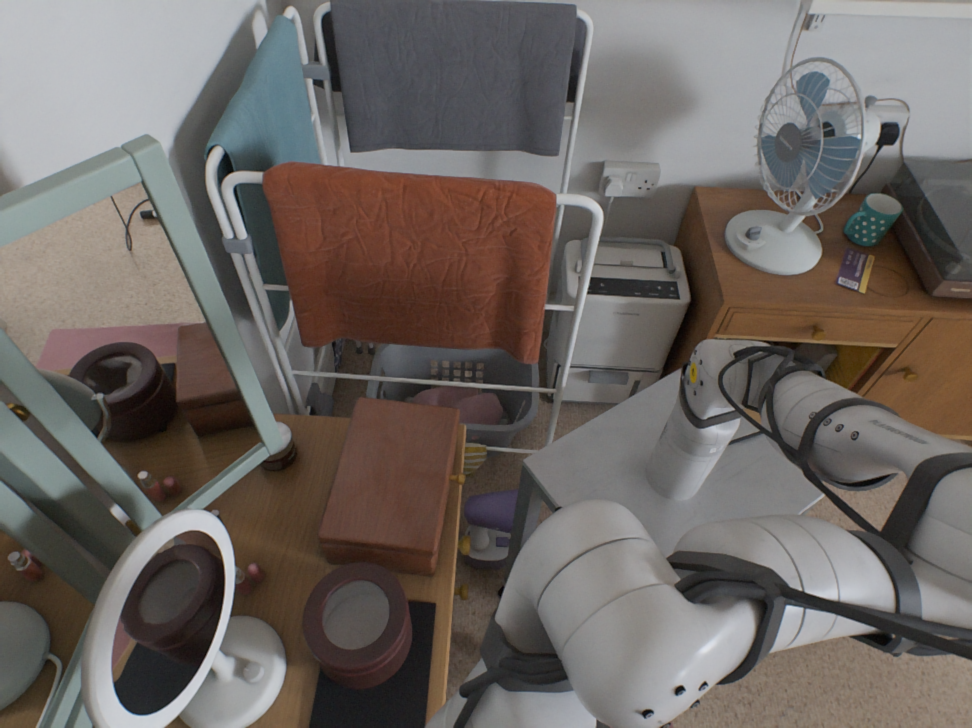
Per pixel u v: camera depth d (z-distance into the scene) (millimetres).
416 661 803
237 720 744
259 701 755
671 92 1511
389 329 1132
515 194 895
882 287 1454
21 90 663
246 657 778
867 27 1384
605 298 1576
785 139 1302
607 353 1734
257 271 1059
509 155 1662
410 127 1429
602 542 305
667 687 267
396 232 957
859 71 1456
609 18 1389
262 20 1298
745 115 1547
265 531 905
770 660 1543
